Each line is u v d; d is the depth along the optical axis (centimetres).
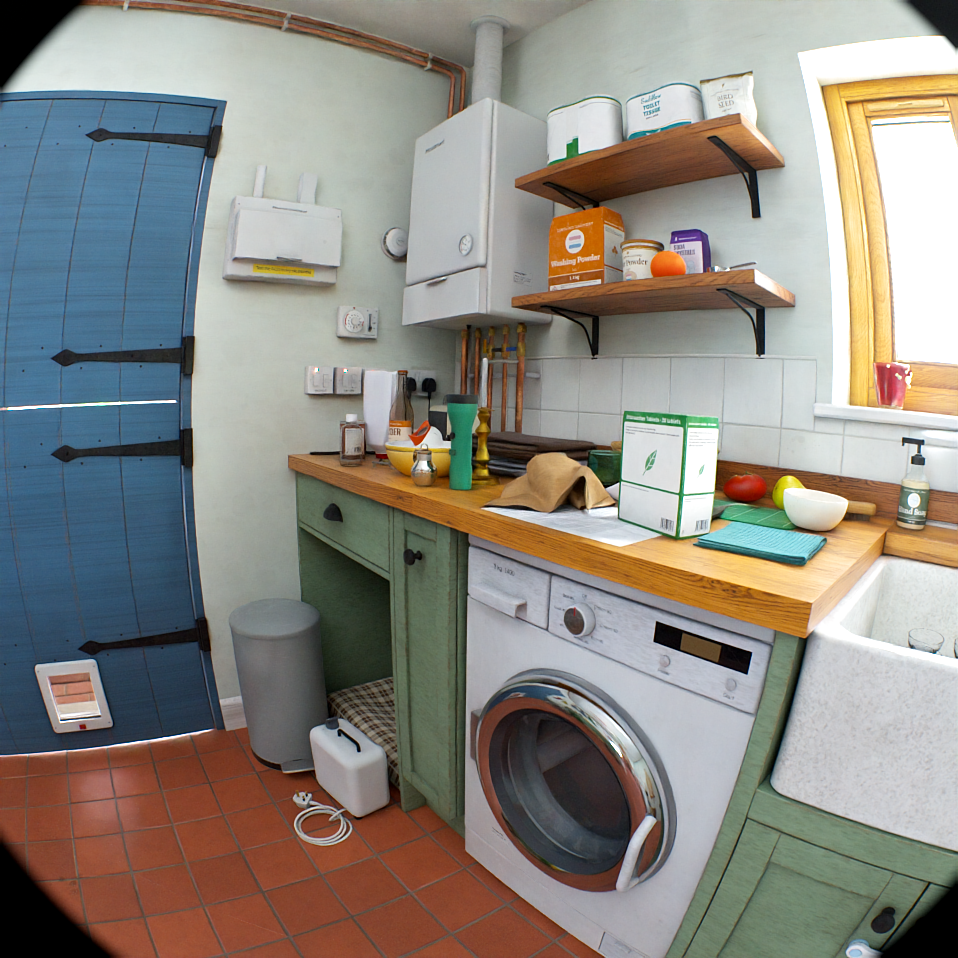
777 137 99.9
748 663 59.5
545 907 90.8
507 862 100.0
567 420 159.4
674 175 117.7
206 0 110.9
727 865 56.7
